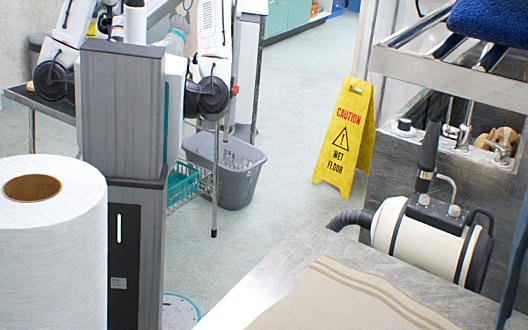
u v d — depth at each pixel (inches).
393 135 80.59
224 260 118.73
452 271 63.56
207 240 124.11
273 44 261.02
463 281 63.25
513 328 50.43
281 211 137.83
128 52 61.63
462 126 78.23
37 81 69.58
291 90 211.63
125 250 68.63
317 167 151.50
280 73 226.97
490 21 25.29
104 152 65.07
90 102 63.05
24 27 168.73
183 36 111.50
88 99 62.93
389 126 84.19
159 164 66.24
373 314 49.33
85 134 64.28
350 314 48.95
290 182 150.83
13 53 167.66
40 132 158.93
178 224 128.12
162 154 68.61
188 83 70.73
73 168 21.22
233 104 147.76
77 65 66.42
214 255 119.81
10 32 165.29
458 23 26.06
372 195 84.54
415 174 80.38
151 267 69.64
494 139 96.70
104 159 65.36
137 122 63.97
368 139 151.29
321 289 51.34
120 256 68.89
